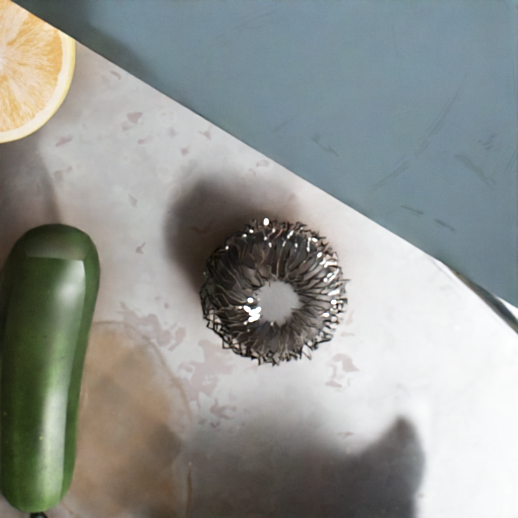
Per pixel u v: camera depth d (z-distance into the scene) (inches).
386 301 21.55
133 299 21.21
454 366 21.90
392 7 6.19
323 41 6.21
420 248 6.73
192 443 21.86
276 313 20.13
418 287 21.54
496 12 6.24
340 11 6.18
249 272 19.95
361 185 6.43
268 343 20.24
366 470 22.21
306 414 21.90
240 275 19.97
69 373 19.73
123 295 21.18
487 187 6.43
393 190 6.42
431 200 6.43
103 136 20.57
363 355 21.74
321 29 6.19
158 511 22.07
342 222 21.19
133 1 6.10
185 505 22.11
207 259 20.49
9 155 20.52
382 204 6.48
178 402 21.68
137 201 20.85
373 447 22.13
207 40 6.16
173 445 21.84
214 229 21.05
